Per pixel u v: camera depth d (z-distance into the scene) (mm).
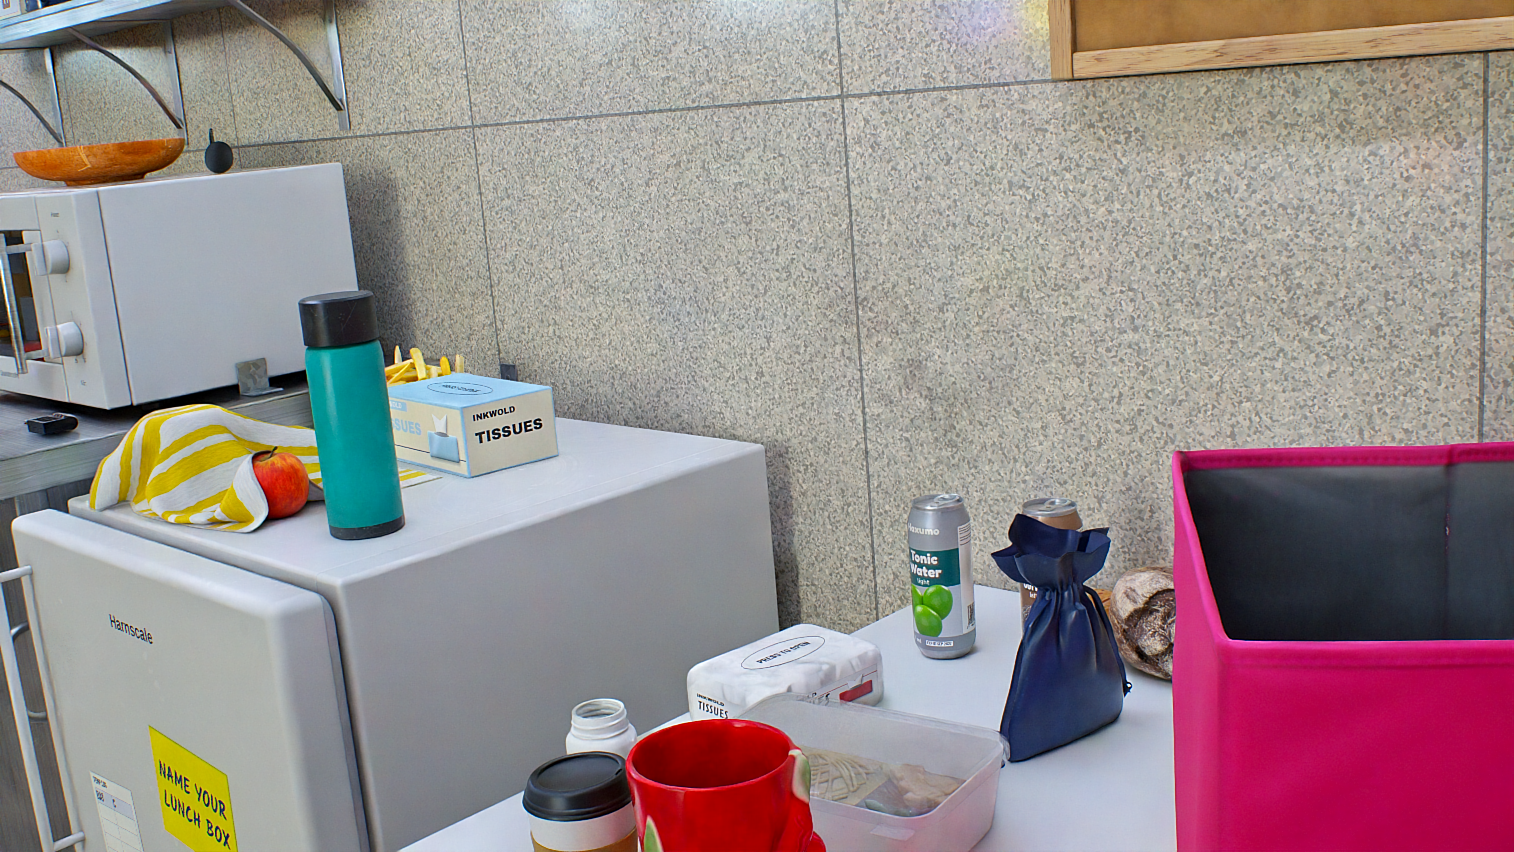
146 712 1388
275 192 1861
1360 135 1127
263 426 1586
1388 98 1107
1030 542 1088
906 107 1410
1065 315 1339
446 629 1297
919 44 1385
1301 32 1127
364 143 2037
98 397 1741
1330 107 1138
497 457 1549
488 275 1907
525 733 1372
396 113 1972
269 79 2172
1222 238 1222
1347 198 1144
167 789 1392
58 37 2482
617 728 989
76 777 1561
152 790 1420
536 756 1384
